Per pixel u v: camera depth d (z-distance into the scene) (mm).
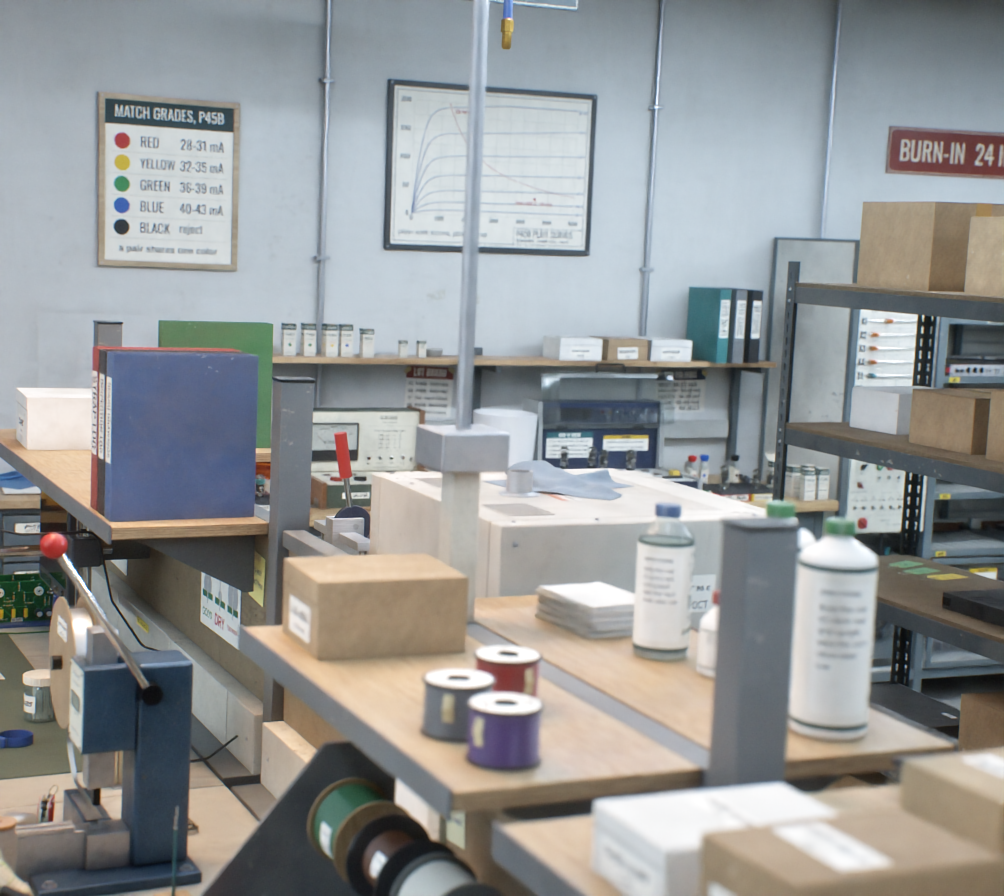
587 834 1624
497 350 7095
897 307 4823
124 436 3118
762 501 6859
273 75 6567
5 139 6211
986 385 8103
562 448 6842
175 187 6461
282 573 3135
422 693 2079
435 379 6997
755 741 1775
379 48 6721
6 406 6333
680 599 2282
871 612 1961
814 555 1953
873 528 7224
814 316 7276
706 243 7427
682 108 7292
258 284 6649
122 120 6352
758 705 1771
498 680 2005
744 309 7180
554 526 2708
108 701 2657
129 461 3128
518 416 6669
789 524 1760
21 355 6330
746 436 7642
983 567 8274
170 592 3889
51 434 4007
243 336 4153
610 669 2234
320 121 6664
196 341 4111
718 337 7148
